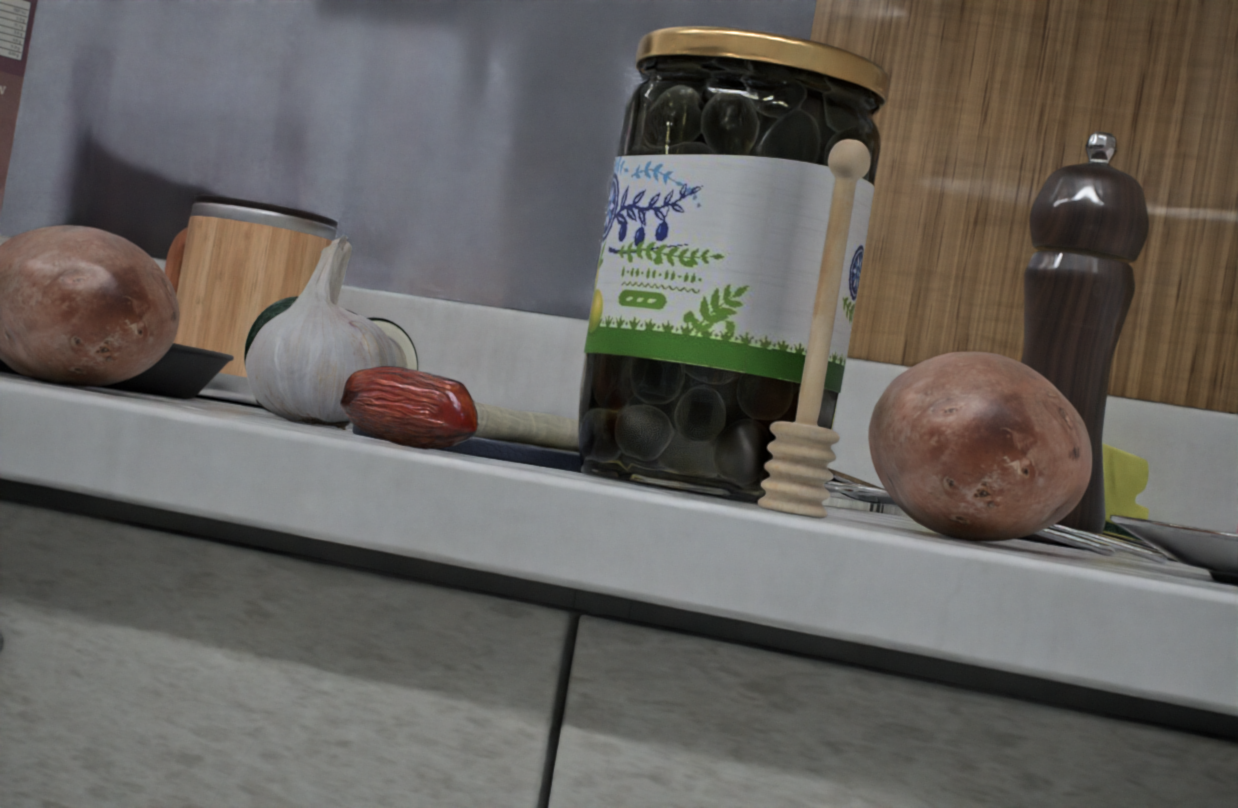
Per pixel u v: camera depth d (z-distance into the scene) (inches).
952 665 24.47
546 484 24.59
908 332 48.10
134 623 27.25
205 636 26.88
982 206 47.74
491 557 24.76
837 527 23.43
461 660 25.66
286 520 25.71
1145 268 46.41
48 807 27.48
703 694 24.59
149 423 26.47
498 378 51.17
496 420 37.64
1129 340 46.41
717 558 23.82
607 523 24.30
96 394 28.75
